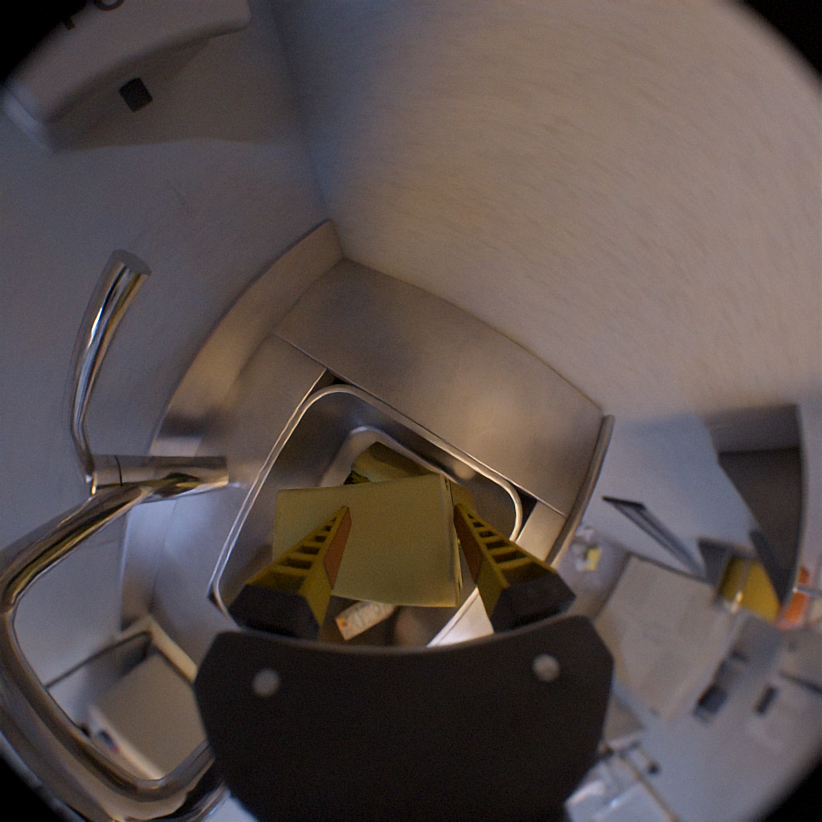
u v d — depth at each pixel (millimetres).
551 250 106
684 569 461
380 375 193
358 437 327
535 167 62
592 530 946
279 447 177
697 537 224
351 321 202
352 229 180
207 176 54
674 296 66
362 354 196
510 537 173
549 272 123
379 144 81
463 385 195
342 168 108
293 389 187
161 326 93
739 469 70
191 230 72
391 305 208
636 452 218
